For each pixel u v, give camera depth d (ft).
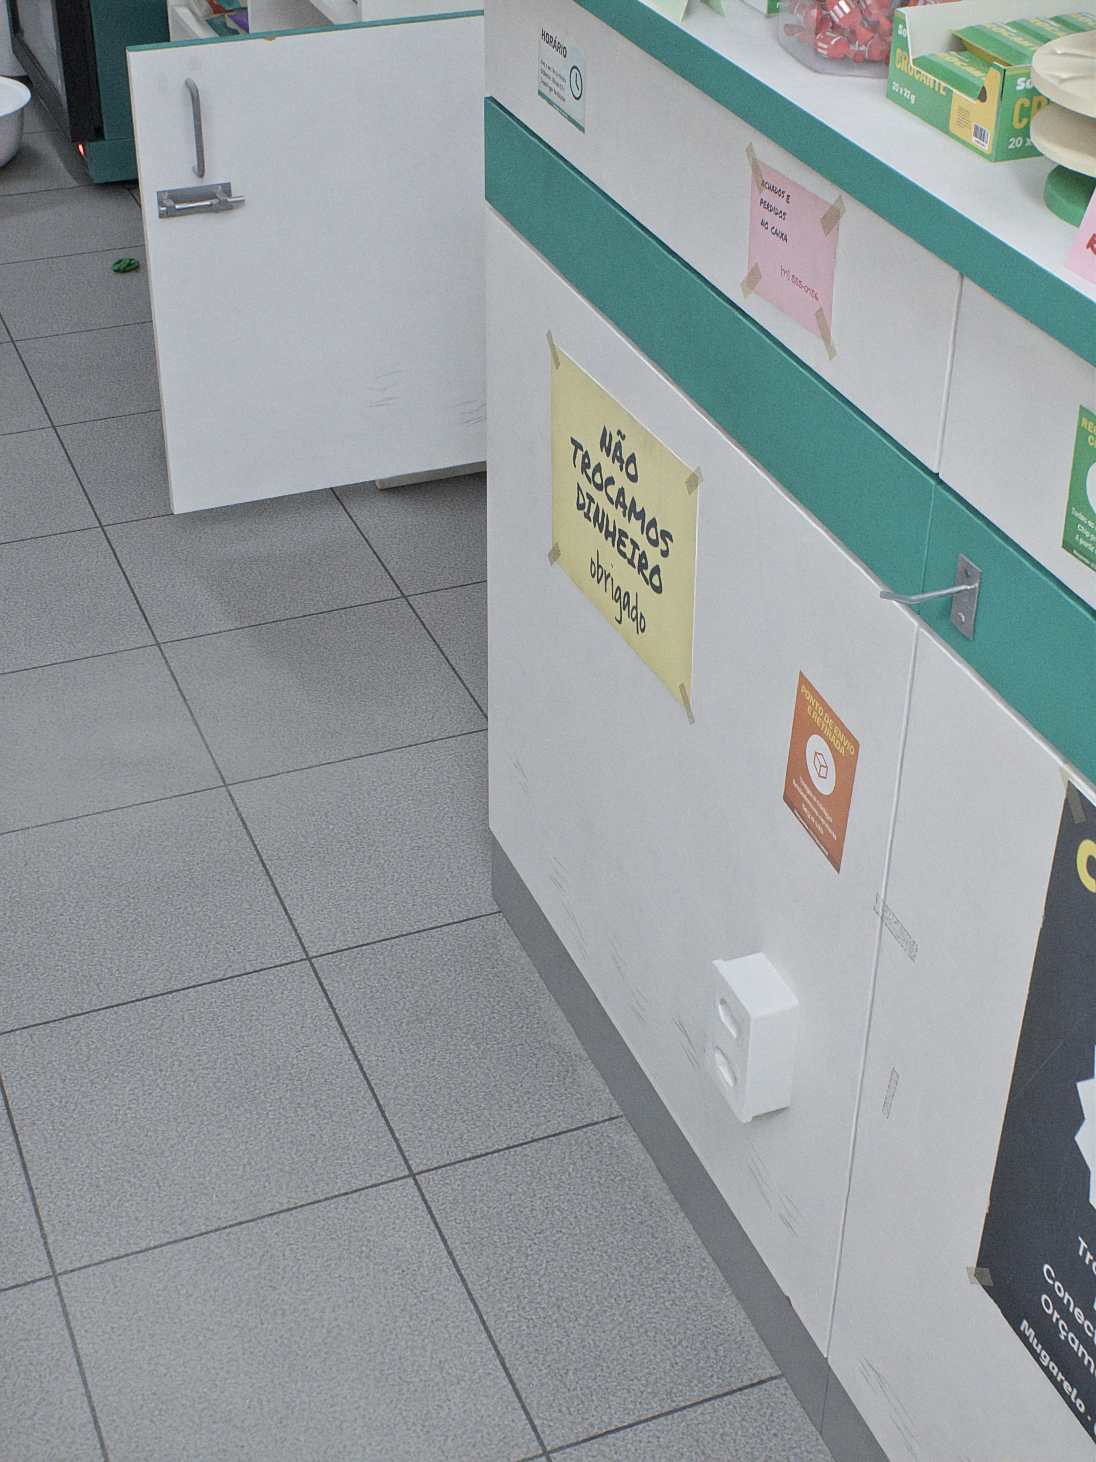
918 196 4.037
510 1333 6.284
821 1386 5.909
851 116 4.355
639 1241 6.580
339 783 8.525
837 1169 5.474
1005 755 4.286
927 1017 4.835
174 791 8.468
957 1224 4.906
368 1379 6.142
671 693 5.864
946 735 4.492
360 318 9.636
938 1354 5.140
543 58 5.790
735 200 4.898
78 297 12.430
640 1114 6.870
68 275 12.694
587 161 5.655
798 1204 5.762
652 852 6.250
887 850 4.854
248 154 9.041
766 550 5.121
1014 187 4.033
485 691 9.082
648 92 5.215
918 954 4.813
